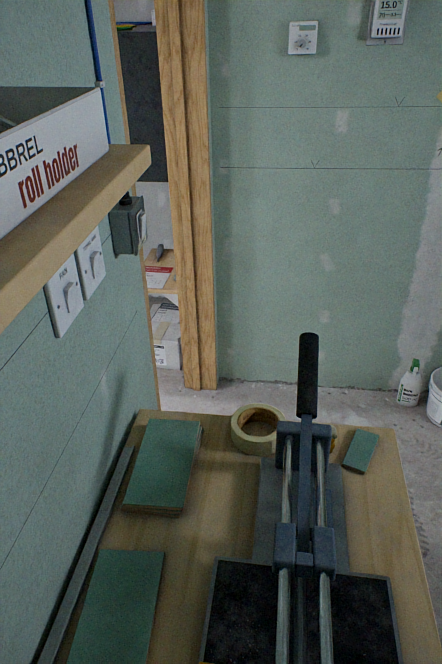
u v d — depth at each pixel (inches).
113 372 36.21
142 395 44.06
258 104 69.10
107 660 25.97
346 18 62.65
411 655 26.18
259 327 88.46
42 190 13.12
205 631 26.52
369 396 91.34
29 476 24.93
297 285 83.05
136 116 74.39
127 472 36.32
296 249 79.66
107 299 34.17
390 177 71.94
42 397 25.76
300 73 66.44
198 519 32.96
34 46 23.29
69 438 29.34
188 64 64.85
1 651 23.49
